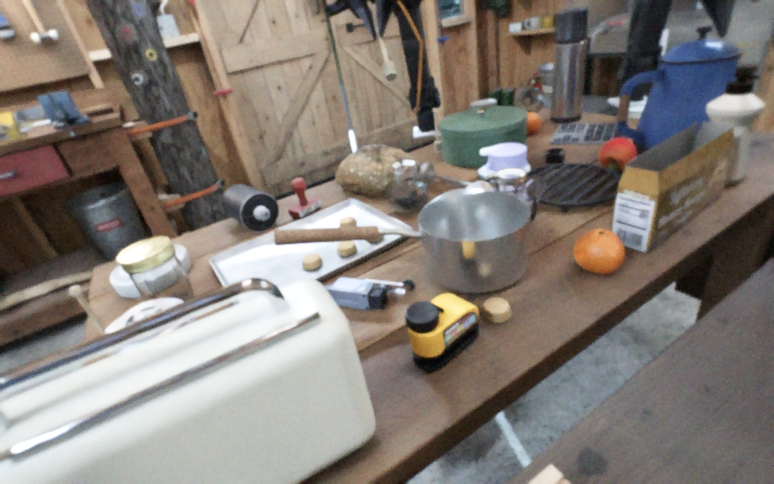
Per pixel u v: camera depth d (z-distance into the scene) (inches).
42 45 76.68
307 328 10.80
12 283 81.52
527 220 18.88
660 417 14.27
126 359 10.83
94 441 8.97
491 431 44.64
